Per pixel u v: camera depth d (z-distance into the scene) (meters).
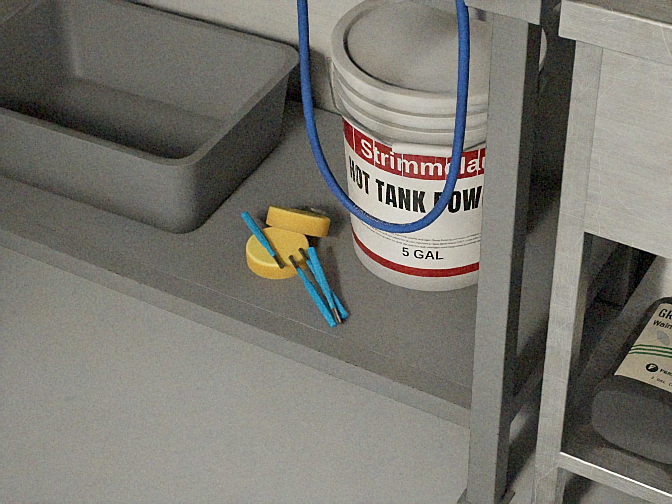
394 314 2.261
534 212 2.447
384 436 2.325
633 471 1.993
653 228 1.702
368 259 2.327
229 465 2.285
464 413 2.111
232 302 2.290
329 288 2.266
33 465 2.293
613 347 2.180
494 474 2.144
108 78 2.756
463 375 2.155
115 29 2.691
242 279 2.331
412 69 2.116
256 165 2.550
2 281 2.634
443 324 2.241
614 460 2.009
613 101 1.631
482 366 2.028
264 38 2.702
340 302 2.285
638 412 1.966
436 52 2.144
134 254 2.385
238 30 2.724
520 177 1.817
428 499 2.224
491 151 1.803
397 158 2.141
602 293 2.547
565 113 2.451
